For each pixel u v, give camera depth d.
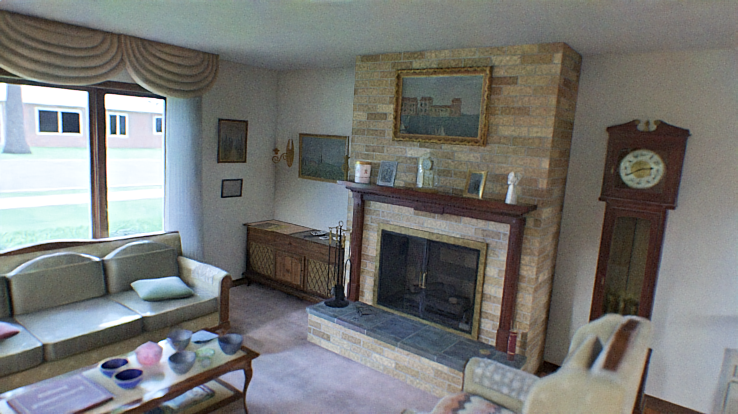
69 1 2.711
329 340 3.802
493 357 3.207
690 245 3.049
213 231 4.878
